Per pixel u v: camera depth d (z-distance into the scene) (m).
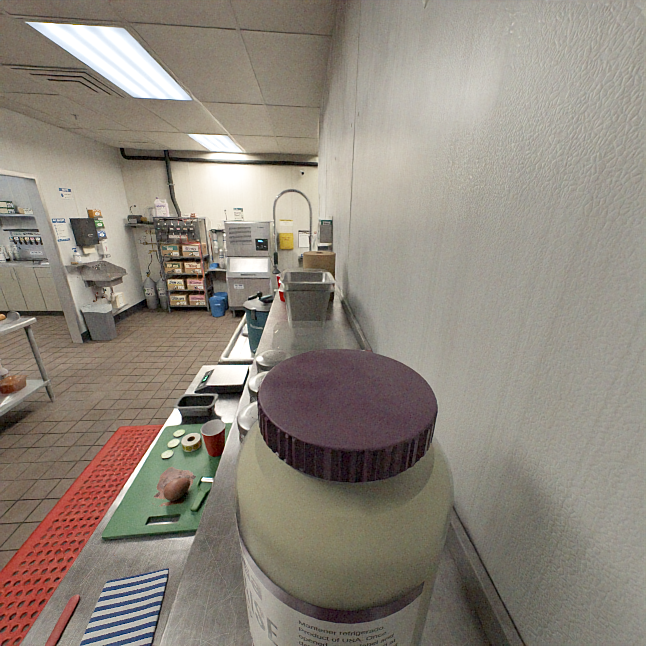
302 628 0.160
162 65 2.080
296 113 3.032
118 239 4.936
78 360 3.654
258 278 5.035
